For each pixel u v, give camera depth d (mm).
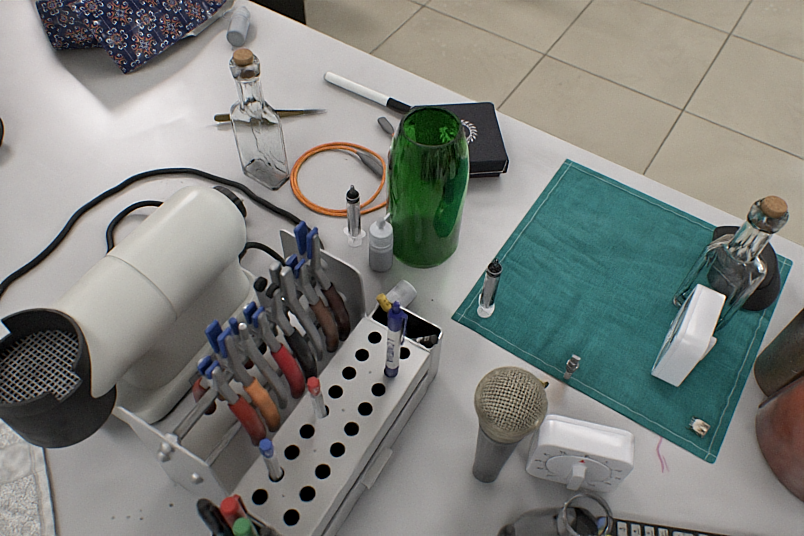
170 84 871
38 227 728
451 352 652
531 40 2194
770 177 1860
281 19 959
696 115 2002
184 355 604
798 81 2107
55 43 903
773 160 1899
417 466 586
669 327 667
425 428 606
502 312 679
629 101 2030
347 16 2245
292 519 503
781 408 575
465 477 581
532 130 838
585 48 2177
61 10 910
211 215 572
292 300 511
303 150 807
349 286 553
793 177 1862
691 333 582
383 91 873
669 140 1936
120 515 555
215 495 503
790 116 2010
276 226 738
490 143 776
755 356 657
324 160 798
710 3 2344
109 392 534
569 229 745
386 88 877
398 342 502
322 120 838
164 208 572
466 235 737
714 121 1988
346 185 776
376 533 552
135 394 592
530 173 795
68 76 875
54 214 740
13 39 916
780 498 578
